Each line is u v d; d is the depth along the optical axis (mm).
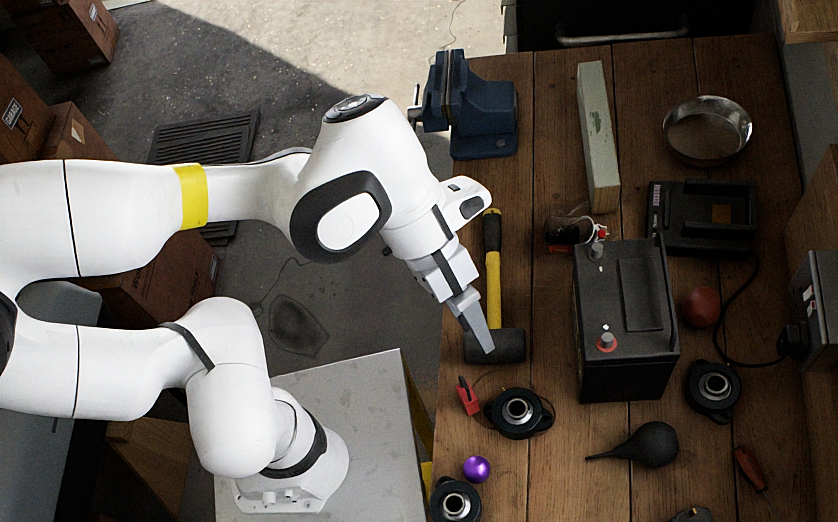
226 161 2526
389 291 2209
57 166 554
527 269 1104
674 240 1028
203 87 2733
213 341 793
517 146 1184
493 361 1033
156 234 614
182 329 773
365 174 642
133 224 581
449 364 1083
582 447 995
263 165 717
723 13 1244
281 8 2781
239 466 783
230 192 708
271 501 1088
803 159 1042
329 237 664
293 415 915
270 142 2540
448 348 1092
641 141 1130
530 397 1005
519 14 1338
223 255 2418
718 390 973
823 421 870
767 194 1048
